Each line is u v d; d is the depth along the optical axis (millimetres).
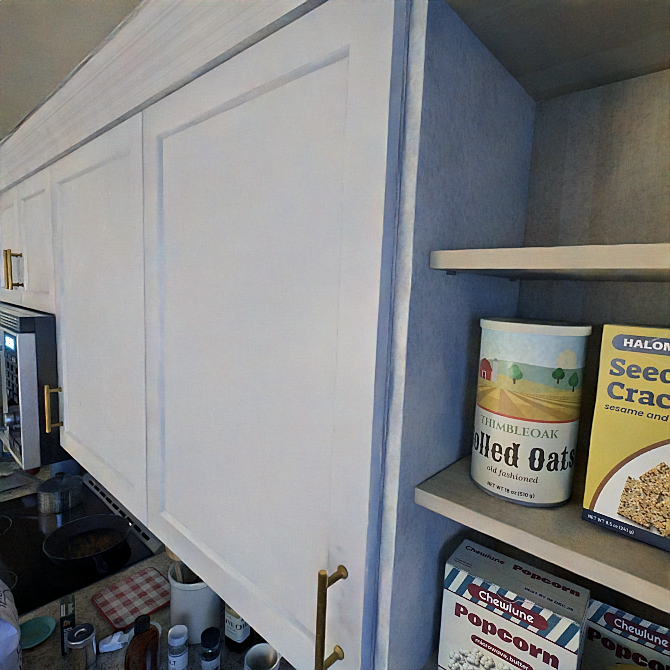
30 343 1093
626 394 360
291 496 513
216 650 1001
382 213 388
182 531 701
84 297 982
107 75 696
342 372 433
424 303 419
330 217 443
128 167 776
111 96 732
